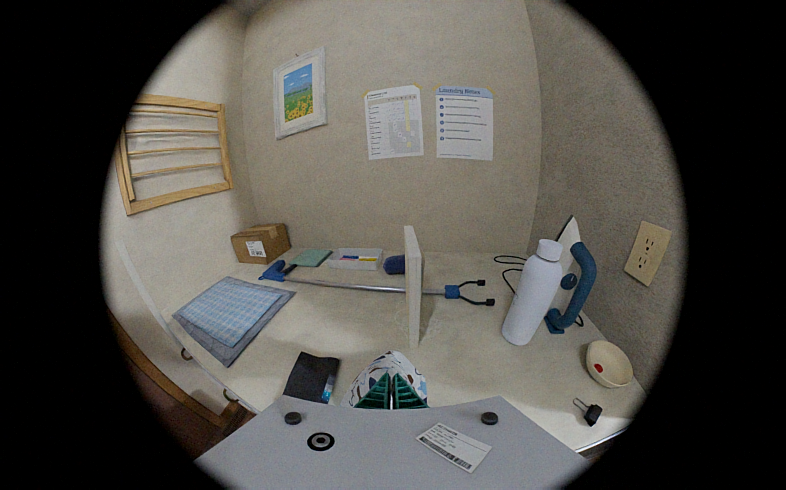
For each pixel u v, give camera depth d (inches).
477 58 15.47
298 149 25.56
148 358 9.92
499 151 20.53
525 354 9.84
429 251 28.72
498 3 9.97
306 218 30.64
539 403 6.28
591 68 6.24
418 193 25.35
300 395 7.54
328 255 28.64
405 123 21.54
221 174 22.77
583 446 2.85
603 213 9.83
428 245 28.33
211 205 21.66
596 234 10.85
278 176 28.23
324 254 28.22
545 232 19.91
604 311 9.02
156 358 11.37
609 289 8.86
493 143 20.28
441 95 18.98
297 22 15.11
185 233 17.12
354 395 7.08
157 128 9.31
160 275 12.76
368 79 19.48
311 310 16.41
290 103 22.04
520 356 9.81
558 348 9.31
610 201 8.86
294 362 10.62
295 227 31.96
